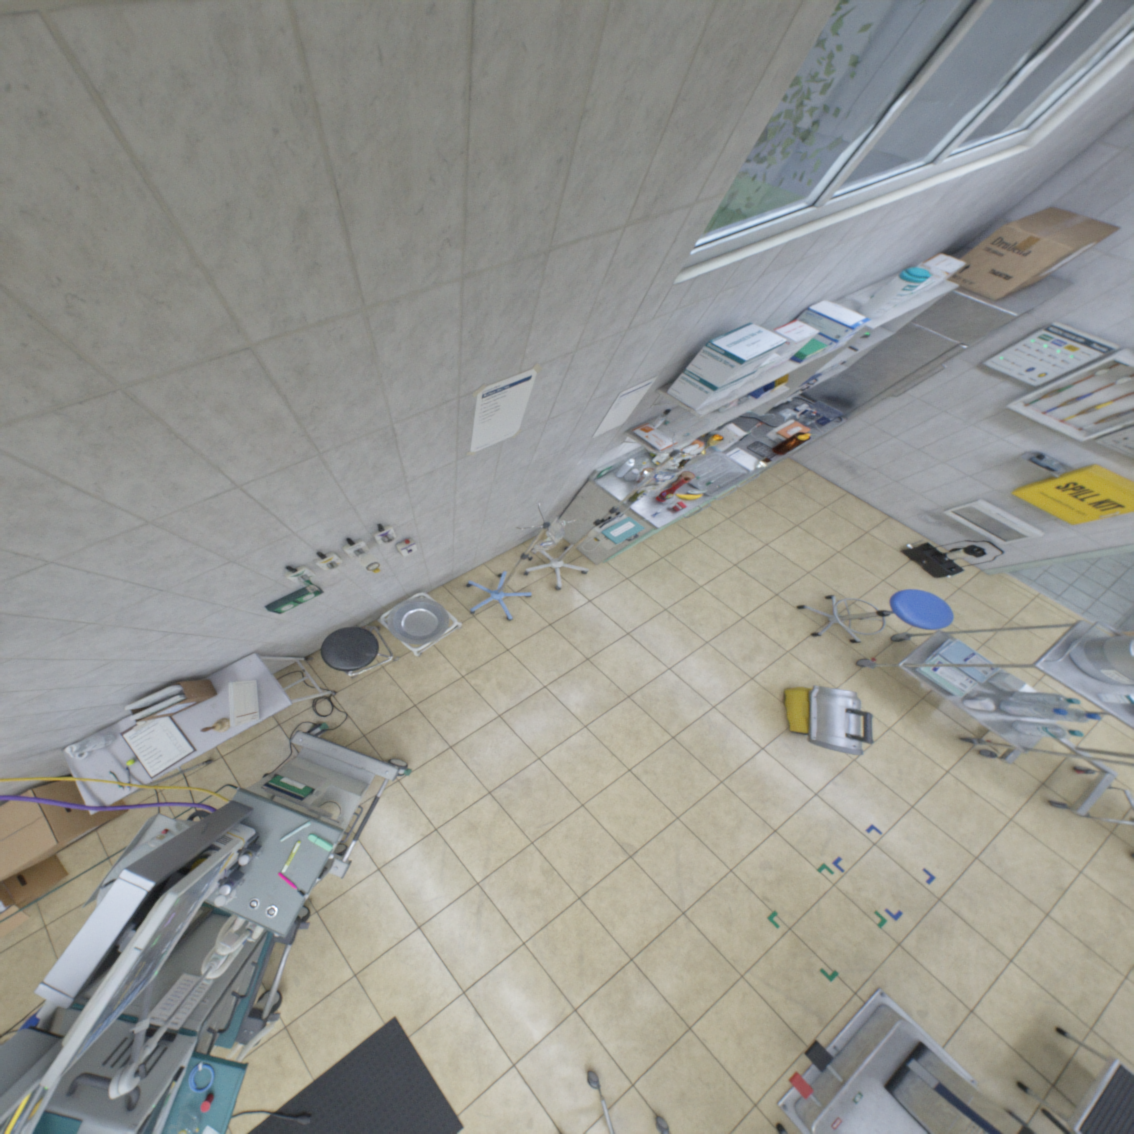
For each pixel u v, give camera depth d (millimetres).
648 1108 1740
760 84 597
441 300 647
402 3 346
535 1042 1830
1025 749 2141
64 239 366
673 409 1892
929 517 2982
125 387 512
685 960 1962
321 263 501
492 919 2028
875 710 2505
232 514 863
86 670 1163
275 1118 1717
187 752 1679
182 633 1285
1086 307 1896
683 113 574
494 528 2186
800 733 2359
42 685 1105
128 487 655
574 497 2552
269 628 1701
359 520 1219
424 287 609
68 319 420
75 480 593
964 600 2853
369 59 365
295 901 1406
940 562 2859
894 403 2673
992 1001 1903
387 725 2445
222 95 339
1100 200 1697
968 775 2342
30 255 364
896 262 1688
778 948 1985
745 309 1308
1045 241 1603
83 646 1033
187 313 473
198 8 297
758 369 1488
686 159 649
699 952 1976
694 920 2032
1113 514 2212
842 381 2379
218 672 1838
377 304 594
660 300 989
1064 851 2176
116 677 1322
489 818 2227
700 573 2937
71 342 439
